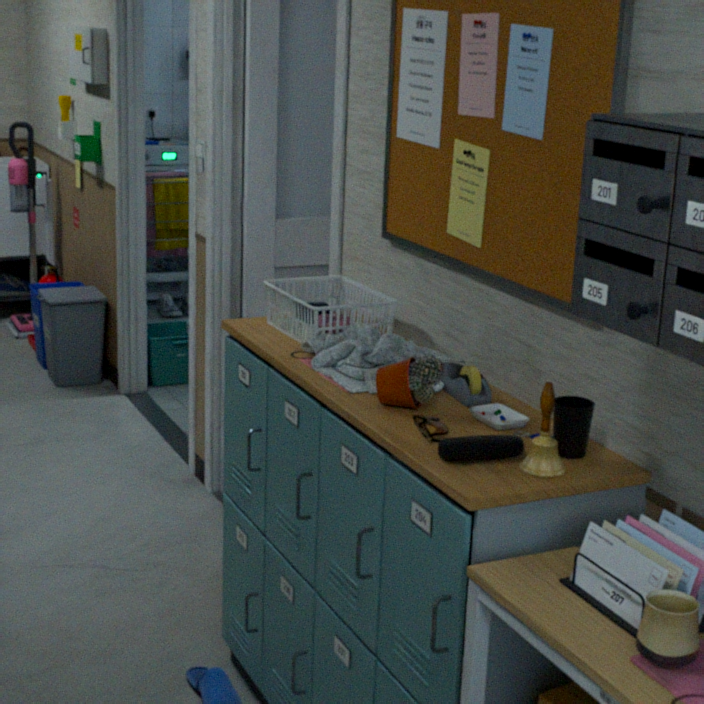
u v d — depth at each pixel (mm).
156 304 7317
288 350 2858
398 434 2321
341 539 2536
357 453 2429
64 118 6056
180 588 3788
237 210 4285
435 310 2861
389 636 2362
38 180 6401
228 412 3132
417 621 2247
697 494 2075
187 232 6108
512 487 2083
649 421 2176
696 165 1661
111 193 5532
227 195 4242
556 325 2415
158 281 7260
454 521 2088
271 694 3009
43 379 5801
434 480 2134
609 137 1778
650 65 2095
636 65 2129
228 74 4132
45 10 6510
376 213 3102
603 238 1810
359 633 2492
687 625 1666
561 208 2343
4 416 5271
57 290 5748
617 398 2255
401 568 2290
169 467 4768
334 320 2993
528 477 2130
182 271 7311
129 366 5603
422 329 2927
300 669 2814
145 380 5660
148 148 7026
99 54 5399
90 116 5785
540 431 2369
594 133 1809
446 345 2827
